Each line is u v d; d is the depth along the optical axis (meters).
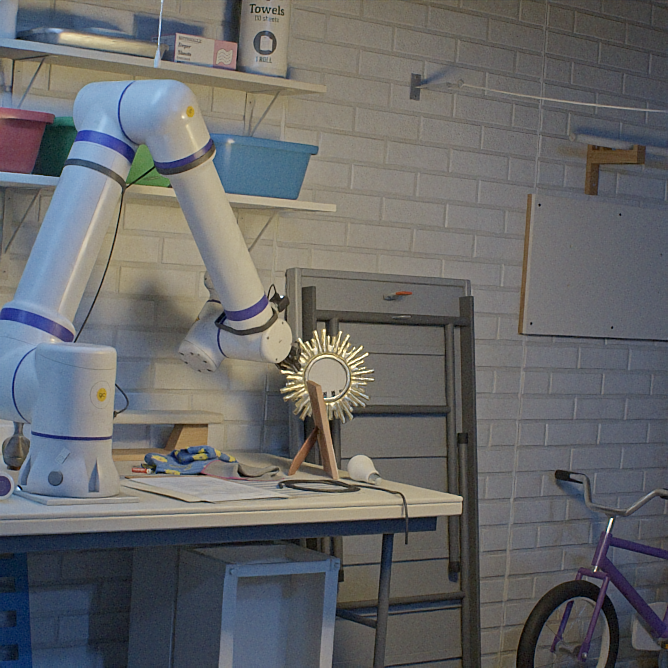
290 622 3.813
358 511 3.457
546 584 4.950
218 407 4.167
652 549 4.785
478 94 4.639
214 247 3.501
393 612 4.357
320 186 4.319
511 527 4.846
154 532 3.179
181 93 3.343
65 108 3.835
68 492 3.120
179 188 3.437
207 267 3.549
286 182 3.951
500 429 4.780
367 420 4.359
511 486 4.826
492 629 4.830
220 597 3.509
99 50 3.678
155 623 3.725
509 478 4.818
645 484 5.195
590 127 4.922
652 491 4.580
